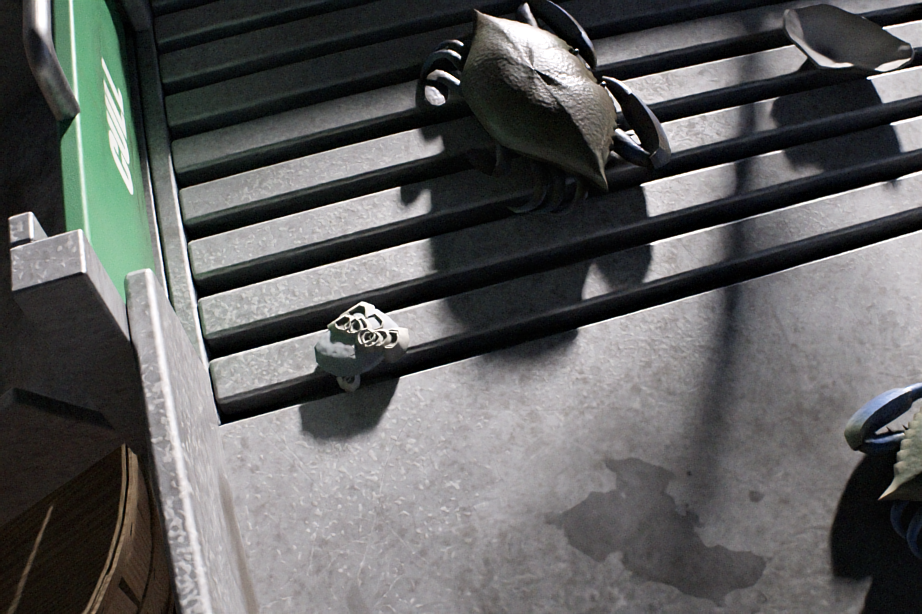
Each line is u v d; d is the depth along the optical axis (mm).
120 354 389
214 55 602
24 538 1029
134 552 788
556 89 530
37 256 345
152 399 370
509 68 539
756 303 502
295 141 566
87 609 702
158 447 360
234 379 486
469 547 440
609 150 529
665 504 448
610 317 599
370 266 518
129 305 393
